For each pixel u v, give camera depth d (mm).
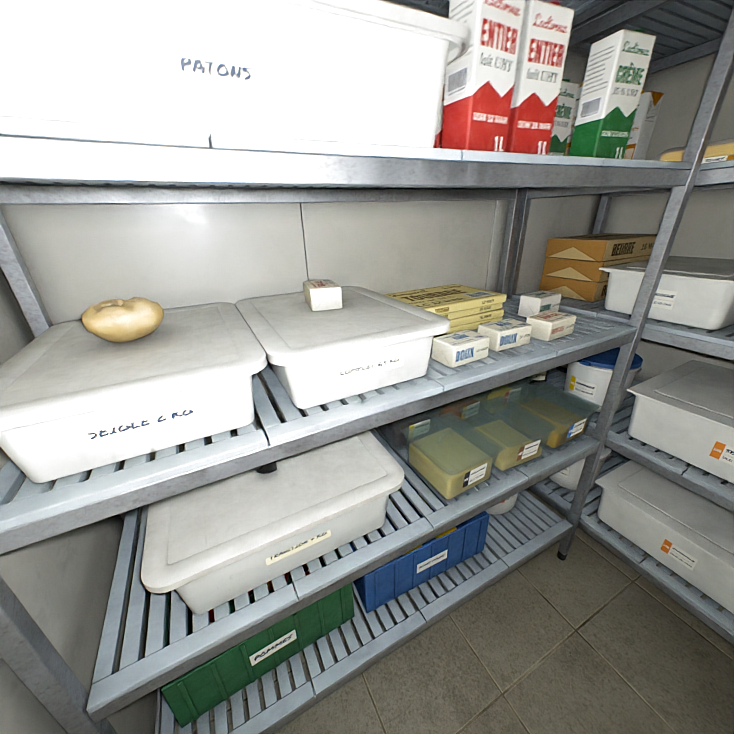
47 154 257
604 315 902
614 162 552
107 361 436
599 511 1089
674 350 1157
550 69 512
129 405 378
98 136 265
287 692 724
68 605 542
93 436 375
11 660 384
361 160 365
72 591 562
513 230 1053
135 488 379
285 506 582
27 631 388
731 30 588
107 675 490
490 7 428
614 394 881
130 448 403
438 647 938
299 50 336
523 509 1141
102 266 644
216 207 695
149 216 650
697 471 823
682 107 1017
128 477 380
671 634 956
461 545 939
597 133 616
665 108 1050
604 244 957
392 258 929
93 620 605
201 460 404
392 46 371
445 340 632
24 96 271
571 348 697
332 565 627
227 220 712
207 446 427
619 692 846
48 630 483
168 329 559
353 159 361
